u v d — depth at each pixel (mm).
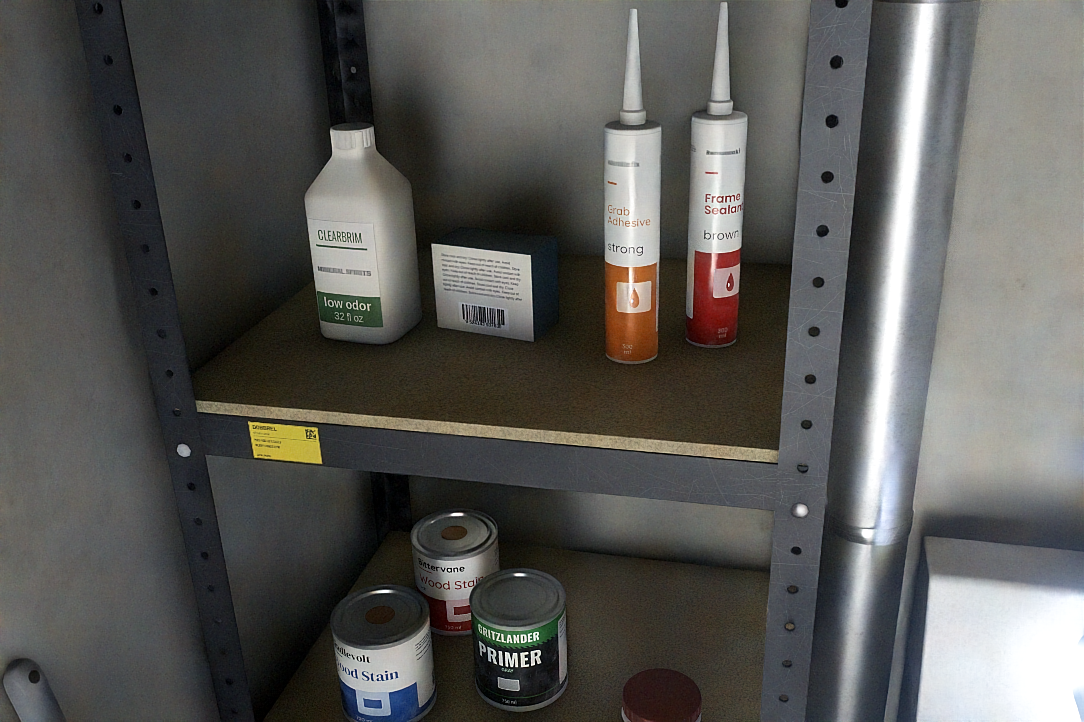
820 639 1310
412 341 1029
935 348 1222
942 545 1228
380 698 1120
